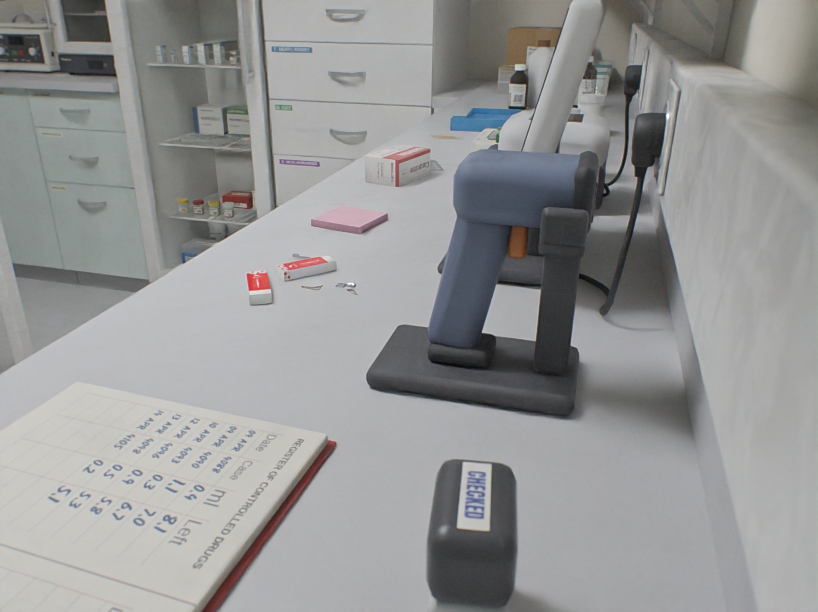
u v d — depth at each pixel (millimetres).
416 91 2221
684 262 396
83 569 343
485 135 1338
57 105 2639
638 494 416
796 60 390
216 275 744
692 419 482
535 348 515
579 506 405
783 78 413
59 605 323
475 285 503
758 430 205
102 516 379
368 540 378
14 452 432
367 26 2182
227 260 787
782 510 175
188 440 445
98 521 375
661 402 512
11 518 377
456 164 1269
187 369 553
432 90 2216
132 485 403
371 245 840
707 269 320
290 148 2421
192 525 373
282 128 2399
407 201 1028
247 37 2297
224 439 446
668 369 559
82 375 543
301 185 2466
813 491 156
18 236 2954
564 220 435
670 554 370
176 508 385
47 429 455
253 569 358
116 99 2558
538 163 453
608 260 797
